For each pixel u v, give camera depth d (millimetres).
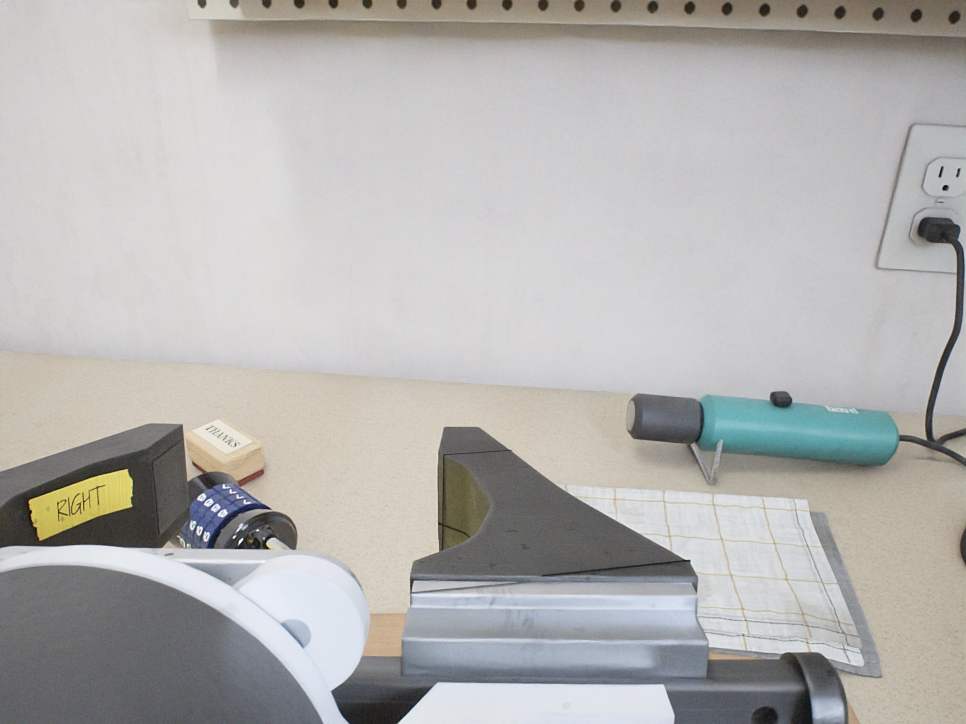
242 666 74
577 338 667
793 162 577
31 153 652
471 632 98
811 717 93
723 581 448
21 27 603
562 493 140
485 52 569
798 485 544
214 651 73
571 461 569
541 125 588
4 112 637
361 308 680
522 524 126
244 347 714
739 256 615
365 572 460
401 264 656
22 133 644
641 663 97
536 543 119
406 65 580
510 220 626
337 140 614
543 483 145
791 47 541
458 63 575
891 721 366
